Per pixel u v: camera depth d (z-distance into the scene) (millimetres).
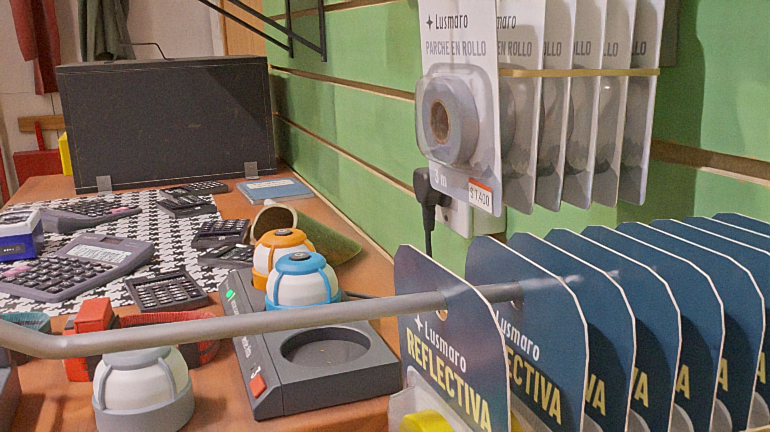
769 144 288
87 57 2723
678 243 224
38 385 545
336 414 487
